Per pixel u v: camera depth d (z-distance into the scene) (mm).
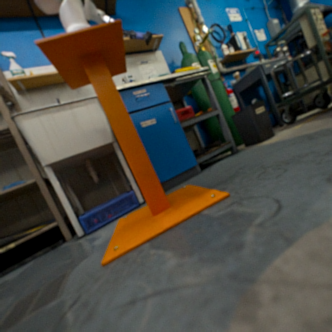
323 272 230
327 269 231
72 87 906
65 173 1574
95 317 336
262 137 1593
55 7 771
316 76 2474
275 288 237
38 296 543
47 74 1463
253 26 2979
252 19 2989
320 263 243
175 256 417
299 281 232
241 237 375
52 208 1157
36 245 1430
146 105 1327
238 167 1038
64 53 685
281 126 2125
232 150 1709
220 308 243
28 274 829
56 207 1167
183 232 523
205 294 275
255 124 1582
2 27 1502
